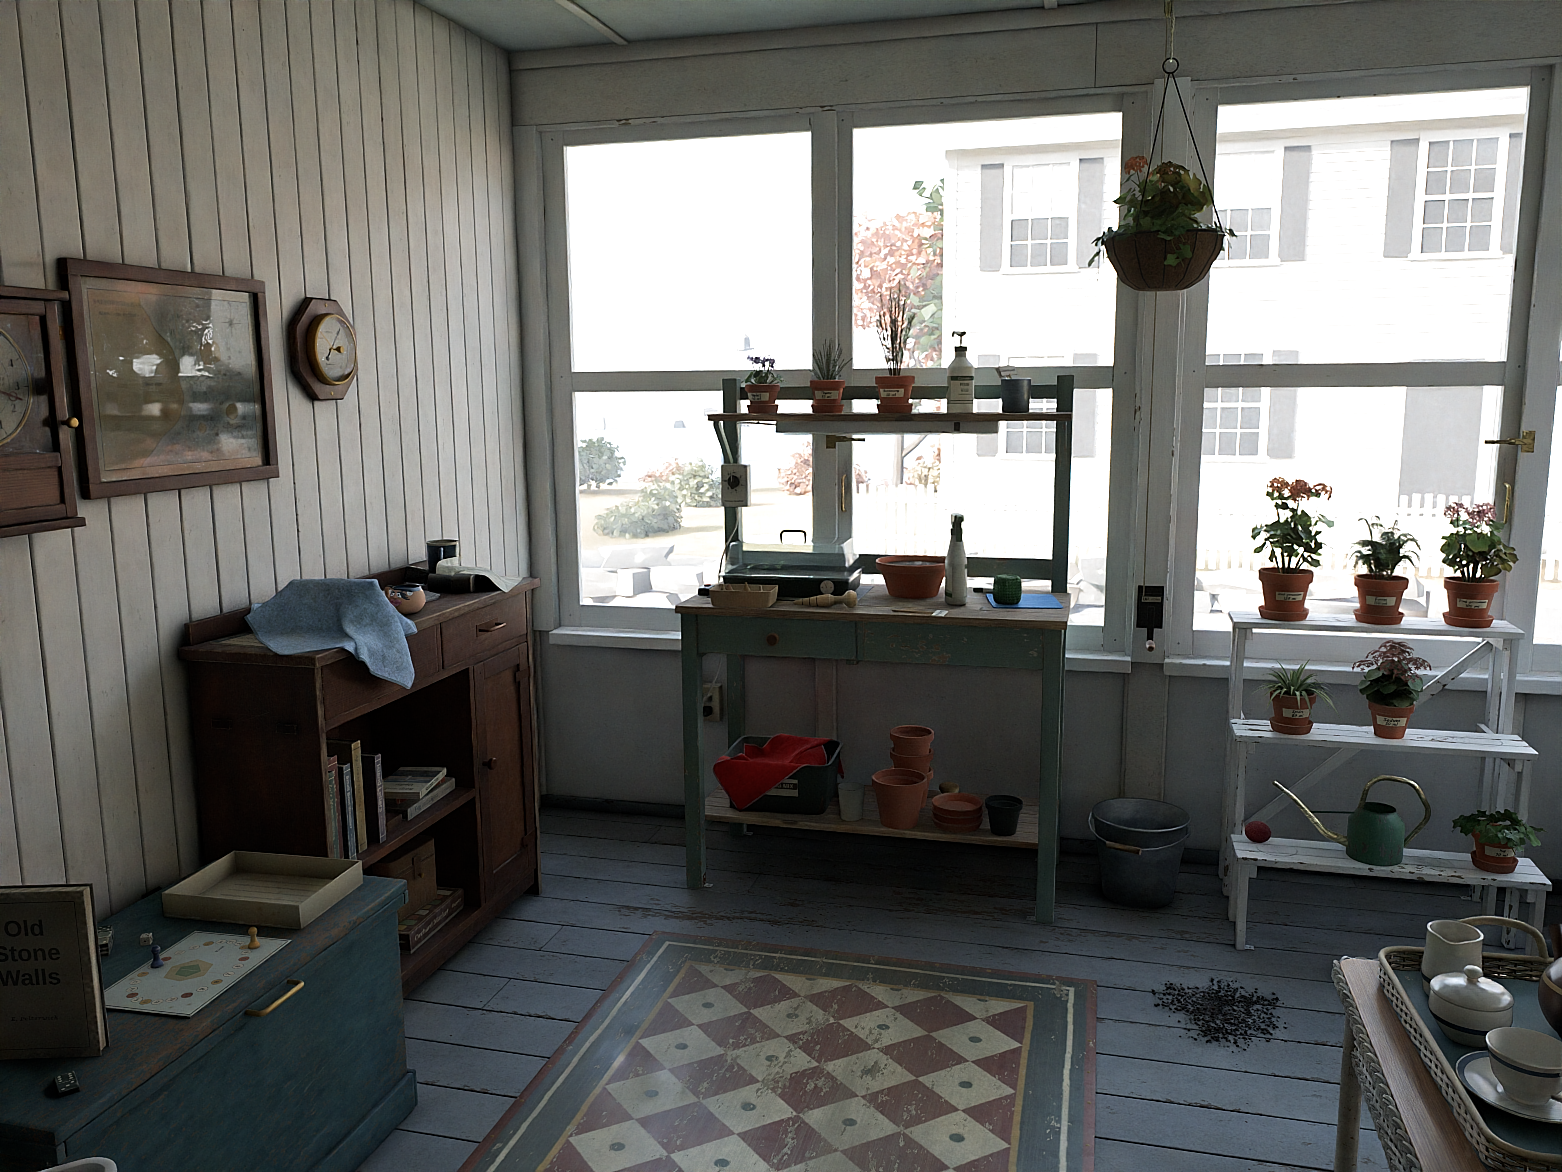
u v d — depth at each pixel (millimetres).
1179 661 3399
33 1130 1535
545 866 3539
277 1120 1974
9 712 2041
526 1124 2303
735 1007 2728
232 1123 1869
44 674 2109
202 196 2434
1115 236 2847
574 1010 2724
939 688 3640
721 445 3498
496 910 3124
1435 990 1519
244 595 2592
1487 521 3016
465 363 3462
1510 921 1670
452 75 3337
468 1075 2471
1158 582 3370
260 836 2438
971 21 3292
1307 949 2985
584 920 3180
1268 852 2977
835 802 3470
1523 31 2983
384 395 3074
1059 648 3015
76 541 2162
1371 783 2909
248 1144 1907
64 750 2152
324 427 2841
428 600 2878
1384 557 3084
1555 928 1603
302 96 2724
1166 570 3359
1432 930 1638
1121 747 3528
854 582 3379
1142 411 3308
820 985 2824
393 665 2517
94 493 2169
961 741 3649
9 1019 1682
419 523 3252
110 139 2206
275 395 2669
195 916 2130
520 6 3200
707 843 3706
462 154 3402
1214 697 3439
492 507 3639
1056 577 3389
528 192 3704
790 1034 2613
